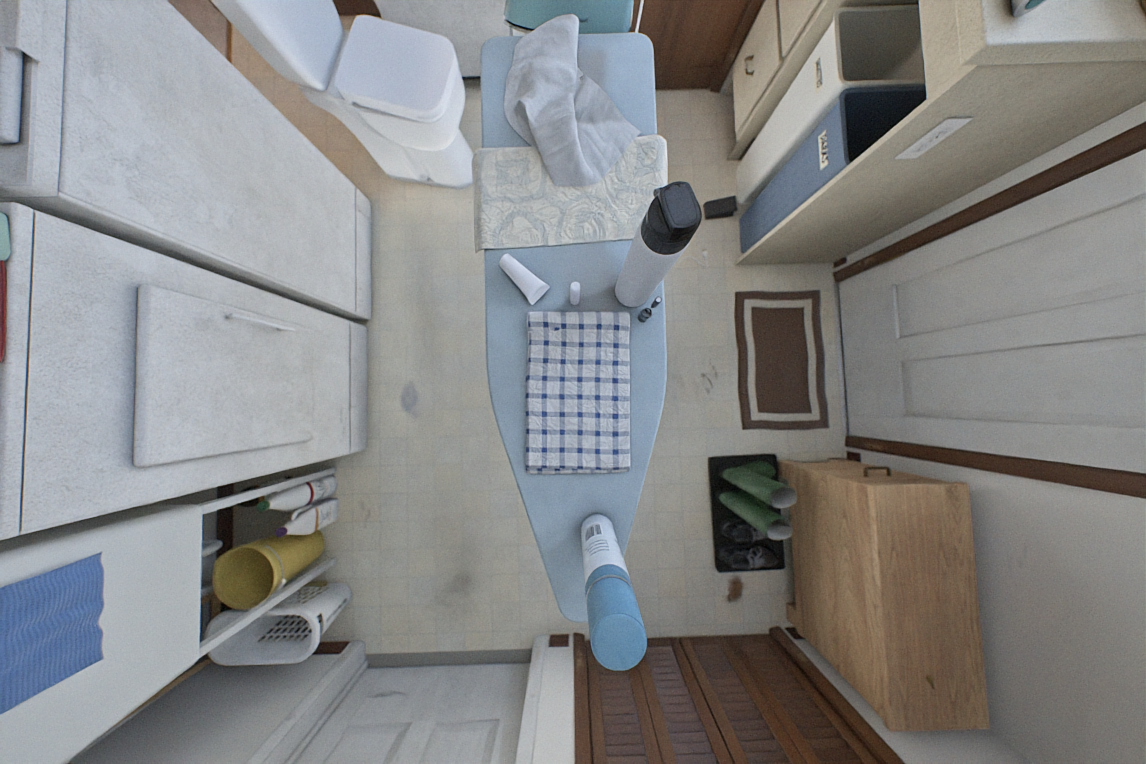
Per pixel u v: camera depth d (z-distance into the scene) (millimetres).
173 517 817
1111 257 712
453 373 1423
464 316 1434
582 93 507
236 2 800
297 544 1260
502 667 1340
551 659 1251
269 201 941
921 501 945
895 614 930
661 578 1384
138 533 747
